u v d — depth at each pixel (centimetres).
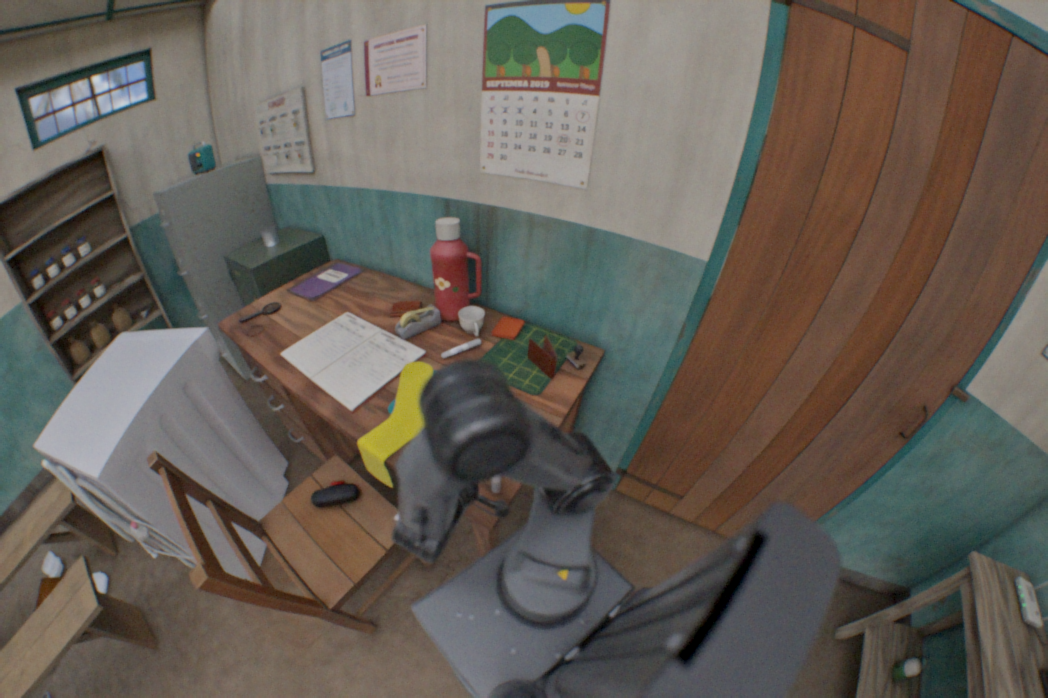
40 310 75.8
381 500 96.1
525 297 112.7
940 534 64.7
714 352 89.1
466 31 65.6
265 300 123.3
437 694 83.9
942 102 21.6
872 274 53.6
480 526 76.4
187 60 99.5
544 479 35.8
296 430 140.1
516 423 26.4
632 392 113.2
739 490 112.5
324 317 114.7
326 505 90.4
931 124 26.5
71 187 72.6
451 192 101.4
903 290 50.2
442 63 74.4
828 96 39.0
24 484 67.4
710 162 62.3
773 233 63.5
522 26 59.8
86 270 103.5
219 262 145.3
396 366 95.7
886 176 40.6
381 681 84.4
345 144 108.7
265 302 122.0
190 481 58.6
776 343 77.2
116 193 96.3
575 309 105.6
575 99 67.5
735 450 103.4
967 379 44.7
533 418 32.4
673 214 74.1
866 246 51.6
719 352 88.2
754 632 14.2
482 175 92.7
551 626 39.9
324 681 79.8
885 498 77.1
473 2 59.0
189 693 55.5
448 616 40.2
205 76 118.6
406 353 100.3
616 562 125.6
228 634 81.8
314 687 77.0
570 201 85.4
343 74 88.4
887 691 46.1
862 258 53.5
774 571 17.0
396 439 77.3
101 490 48.7
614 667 20.3
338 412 82.3
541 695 32.1
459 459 26.2
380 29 72.6
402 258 131.1
